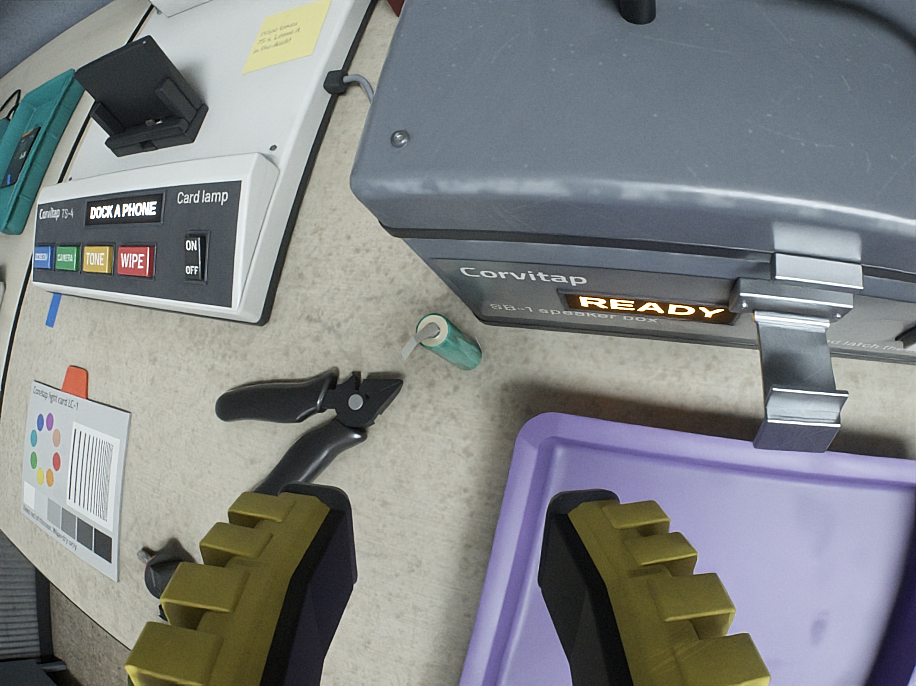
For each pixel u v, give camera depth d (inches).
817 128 4.05
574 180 4.65
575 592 2.97
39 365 14.62
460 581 9.27
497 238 5.91
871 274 4.61
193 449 11.62
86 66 10.88
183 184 10.96
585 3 5.08
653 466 8.70
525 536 8.15
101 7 22.81
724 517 8.11
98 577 11.82
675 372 9.09
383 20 13.24
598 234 5.38
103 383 13.17
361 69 12.91
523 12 5.27
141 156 13.28
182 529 11.24
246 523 3.22
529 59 5.07
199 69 13.52
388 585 9.61
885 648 6.24
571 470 9.09
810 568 7.36
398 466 10.12
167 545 11.28
